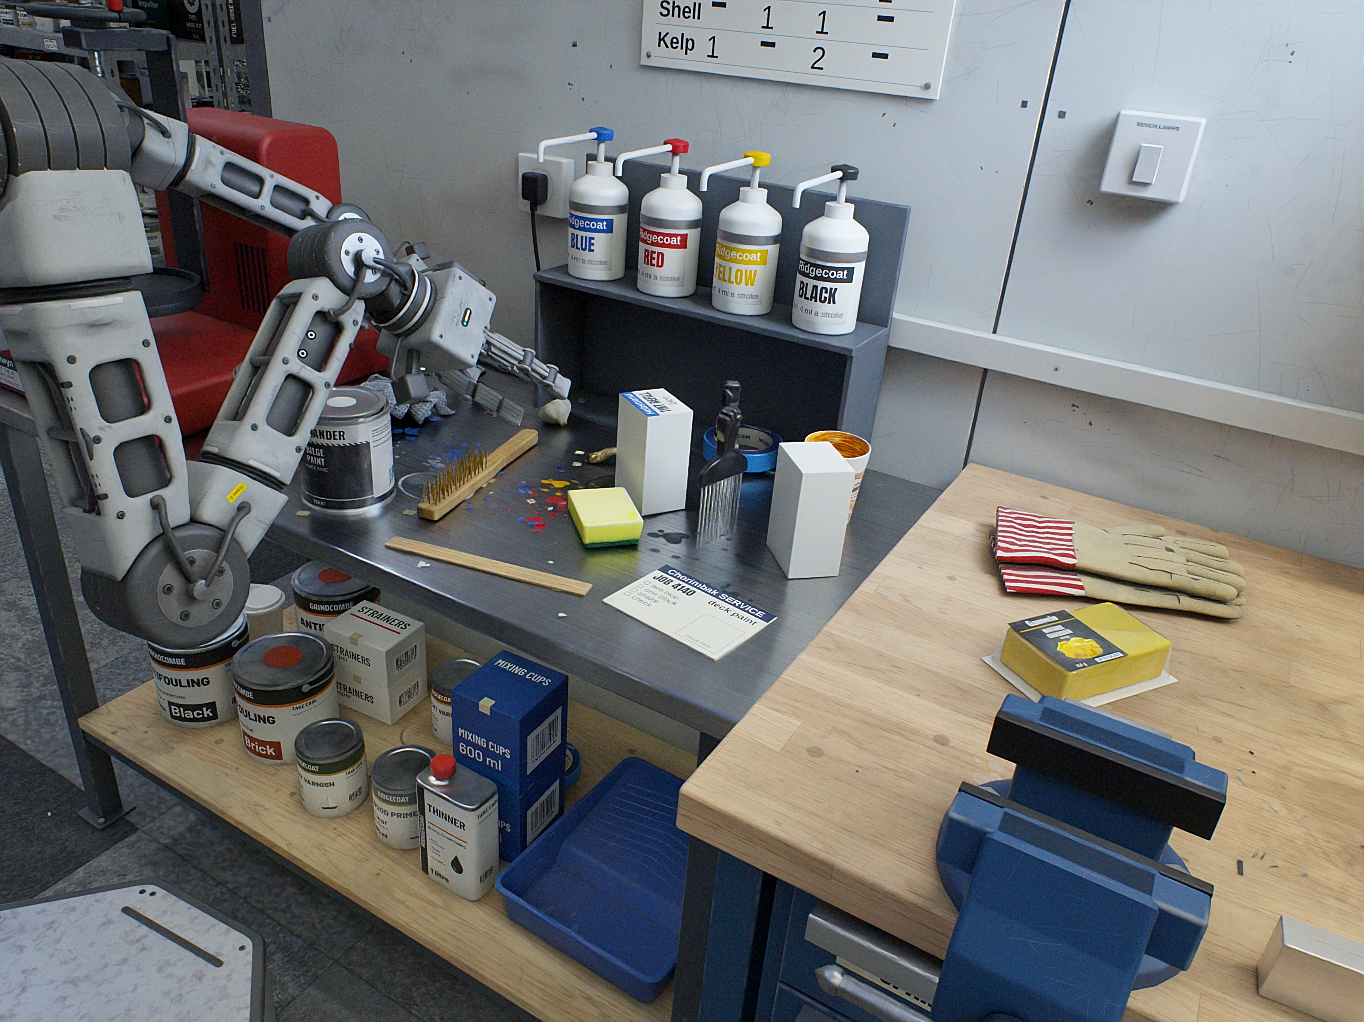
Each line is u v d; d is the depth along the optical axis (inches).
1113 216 44.78
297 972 62.06
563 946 53.30
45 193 25.54
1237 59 40.45
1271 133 40.75
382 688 67.85
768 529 45.77
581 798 60.60
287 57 66.71
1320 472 44.20
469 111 60.71
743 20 49.91
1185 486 47.30
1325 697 35.18
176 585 29.80
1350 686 35.92
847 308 47.77
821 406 53.72
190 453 50.14
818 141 50.40
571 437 55.61
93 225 26.71
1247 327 43.65
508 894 53.78
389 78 62.94
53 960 50.10
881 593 39.22
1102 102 43.42
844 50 47.94
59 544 62.66
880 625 37.15
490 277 64.51
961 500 47.47
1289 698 34.96
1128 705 33.87
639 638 38.65
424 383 36.80
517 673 57.33
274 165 54.59
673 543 45.58
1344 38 38.52
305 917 65.71
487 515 46.67
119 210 27.34
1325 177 40.36
